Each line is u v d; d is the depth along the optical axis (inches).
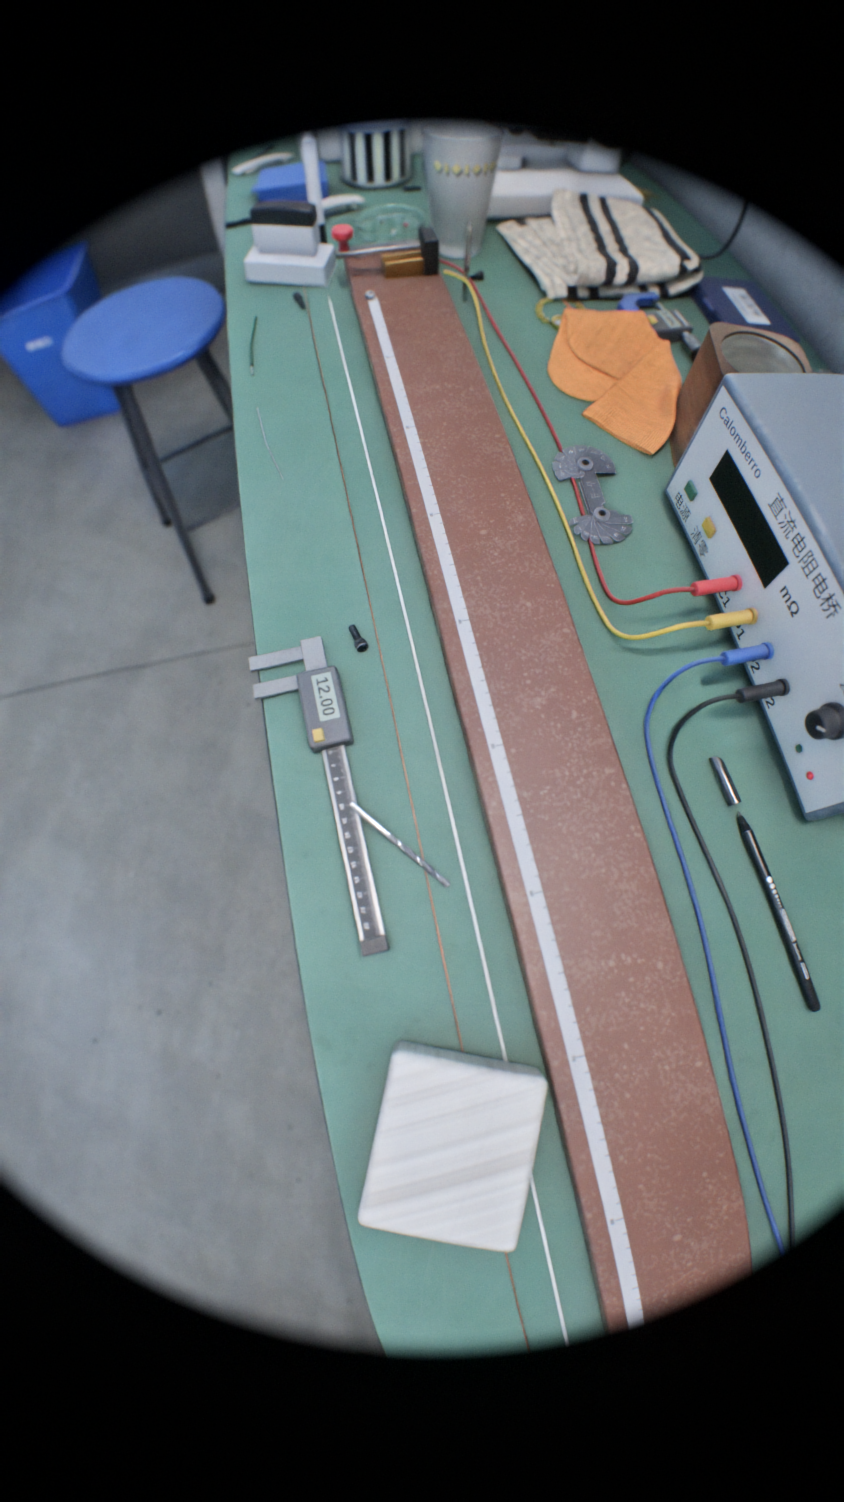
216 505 56.20
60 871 44.04
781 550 13.02
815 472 12.22
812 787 13.67
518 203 22.78
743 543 14.39
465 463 17.54
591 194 22.46
